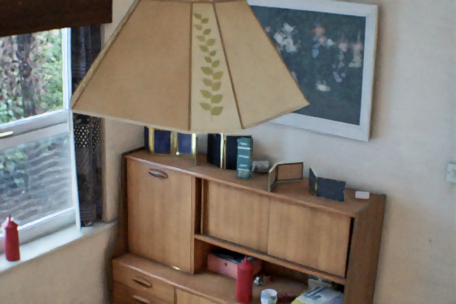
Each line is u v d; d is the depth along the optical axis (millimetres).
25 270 3317
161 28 1218
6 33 2912
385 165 3141
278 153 3468
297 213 3145
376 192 3200
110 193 3739
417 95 2967
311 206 3051
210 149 3523
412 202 3104
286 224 3195
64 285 3573
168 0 1224
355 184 3256
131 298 3707
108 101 1230
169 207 3563
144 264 3679
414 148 3036
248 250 3345
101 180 3694
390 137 3093
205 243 3613
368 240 3076
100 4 3352
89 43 3382
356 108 3138
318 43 3159
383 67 3030
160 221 3625
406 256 3184
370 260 3158
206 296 3374
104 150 3647
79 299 3692
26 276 3330
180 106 1158
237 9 1272
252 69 1246
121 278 3714
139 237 3747
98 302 3830
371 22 2954
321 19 3114
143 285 3613
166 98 1175
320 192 3108
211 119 1153
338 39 3093
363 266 3095
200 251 3589
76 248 3598
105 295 3870
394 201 3156
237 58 1217
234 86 1181
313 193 3160
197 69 1171
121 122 3696
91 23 3331
